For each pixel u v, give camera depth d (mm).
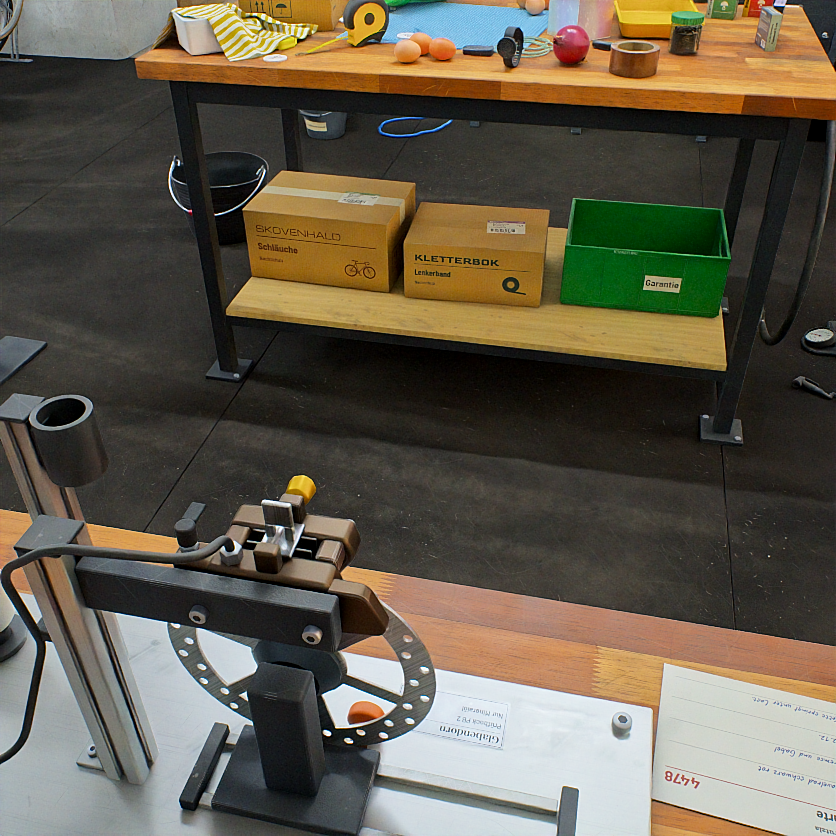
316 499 2002
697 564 1830
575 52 1784
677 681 607
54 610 447
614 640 637
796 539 1885
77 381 2392
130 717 518
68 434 463
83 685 484
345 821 503
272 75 1837
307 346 2523
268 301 2314
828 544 1873
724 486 2029
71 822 520
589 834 511
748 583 1787
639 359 2095
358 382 2375
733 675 612
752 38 1973
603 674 614
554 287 2360
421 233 2268
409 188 2403
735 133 1742
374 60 1861
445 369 2421
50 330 2608
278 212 2285
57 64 4892
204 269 2217
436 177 3524
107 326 2623
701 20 1830
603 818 519
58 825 518
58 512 510
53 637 461
